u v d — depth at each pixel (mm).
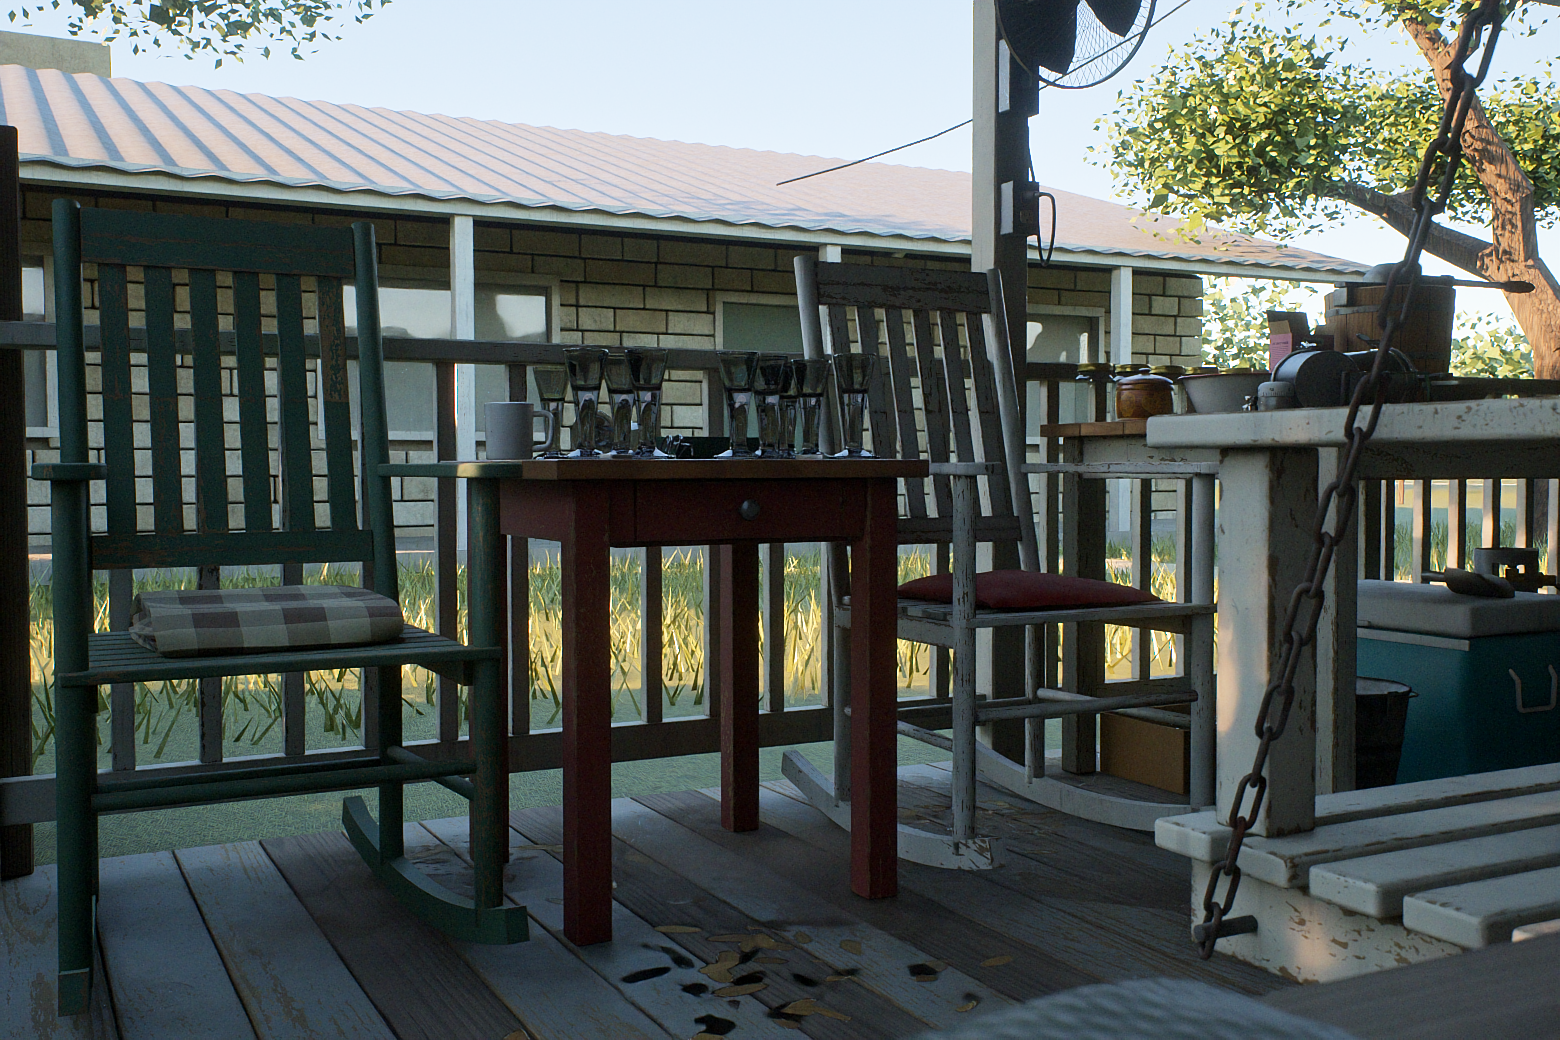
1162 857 2551
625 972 1976
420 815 2919
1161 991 265
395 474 2283
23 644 2452
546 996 1889
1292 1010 302
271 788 1867
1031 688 2950
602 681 2083
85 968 1771
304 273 2409
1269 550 833
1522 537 4095
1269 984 1932
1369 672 3097
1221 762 867
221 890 2370
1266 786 802
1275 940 834
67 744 1753
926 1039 248
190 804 2512
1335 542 749
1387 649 3054
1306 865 805
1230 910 864
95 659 1871
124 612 2460
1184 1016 250
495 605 1986
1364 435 731
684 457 2539
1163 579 8710
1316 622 763
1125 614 2479
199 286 2335
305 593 2125
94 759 2166
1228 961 2020
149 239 2310
